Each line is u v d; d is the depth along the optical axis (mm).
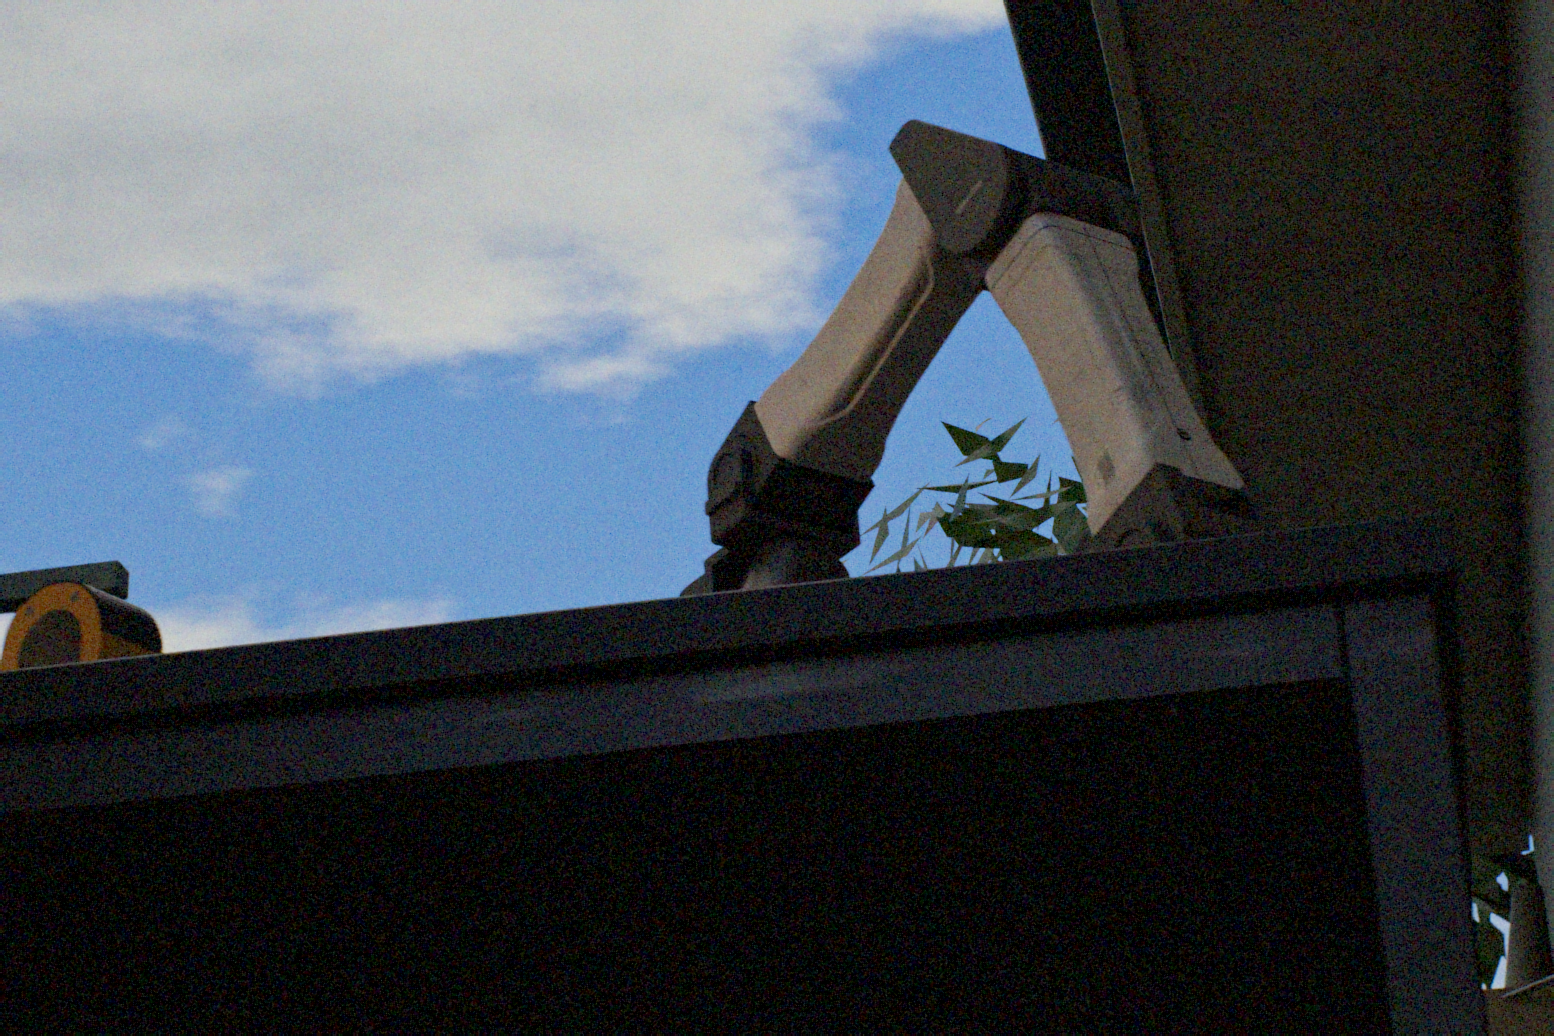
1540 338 4297
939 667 1263
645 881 1502
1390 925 1190
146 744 1312
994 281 1789
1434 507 5478
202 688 1306
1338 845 1492
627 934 1568
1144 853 1492
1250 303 4837
